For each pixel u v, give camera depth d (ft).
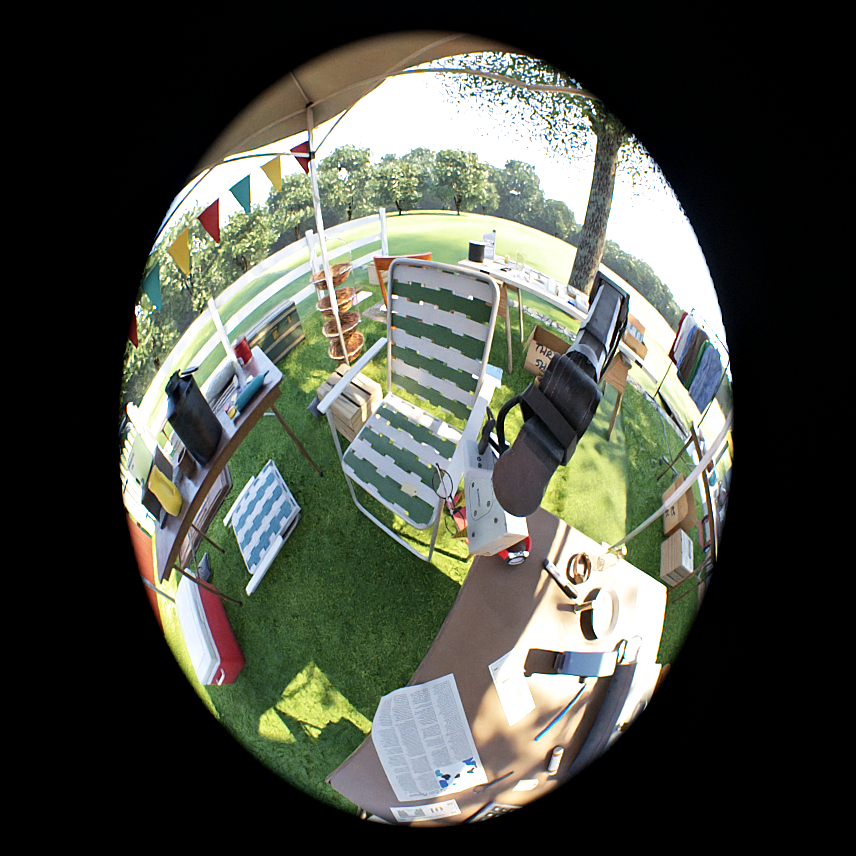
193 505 1.284
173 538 0.836
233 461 4.252
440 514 2.170
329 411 2.495
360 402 4.128
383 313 8.361
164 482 0.836
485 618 1.090
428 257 3.883
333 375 4.658
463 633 1.046
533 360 5.689
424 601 2.951
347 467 2.866
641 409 5.354
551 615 1.018
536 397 0.645
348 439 4.752
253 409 2.051
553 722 0.490
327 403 2.446
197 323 3.705
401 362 3.244
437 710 0.737
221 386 2.306
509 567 1.269
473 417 2.297
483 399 2.450
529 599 1.119
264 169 1.229
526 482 0.566
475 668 0.900
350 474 2.808
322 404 2.439
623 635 0.680
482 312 2.248
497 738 0.545
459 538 1.104
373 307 8.854
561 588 1.114
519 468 0.579
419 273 2.400
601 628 0.805
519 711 0.647
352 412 3.984
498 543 0.813
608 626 0.783
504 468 0.620
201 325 3.942
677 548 1.599
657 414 5.208
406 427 3.249
